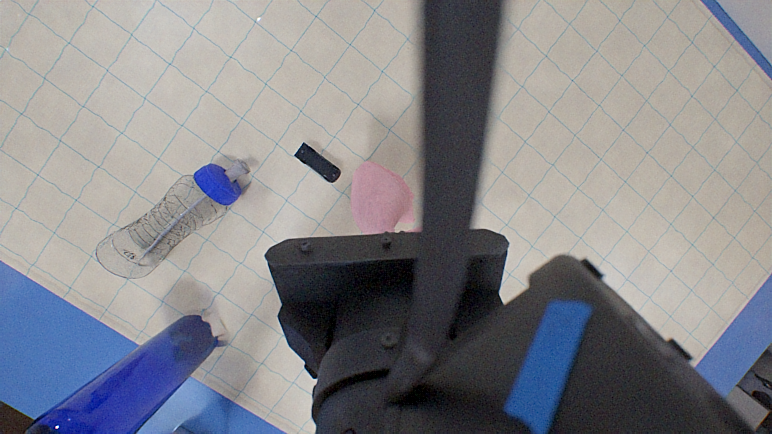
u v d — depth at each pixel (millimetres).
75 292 438
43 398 454
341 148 446
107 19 397
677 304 531
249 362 475
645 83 474
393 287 125
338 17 423
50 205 420
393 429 58
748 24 465
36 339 442
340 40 427
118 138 417
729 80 487
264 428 492
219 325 455
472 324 125
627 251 509
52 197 419
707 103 488
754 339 557
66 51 398
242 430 489
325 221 457
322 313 135
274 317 469
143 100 414
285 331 137
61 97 404
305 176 447
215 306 458
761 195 519
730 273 533
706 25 471
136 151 422
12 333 438
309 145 441
